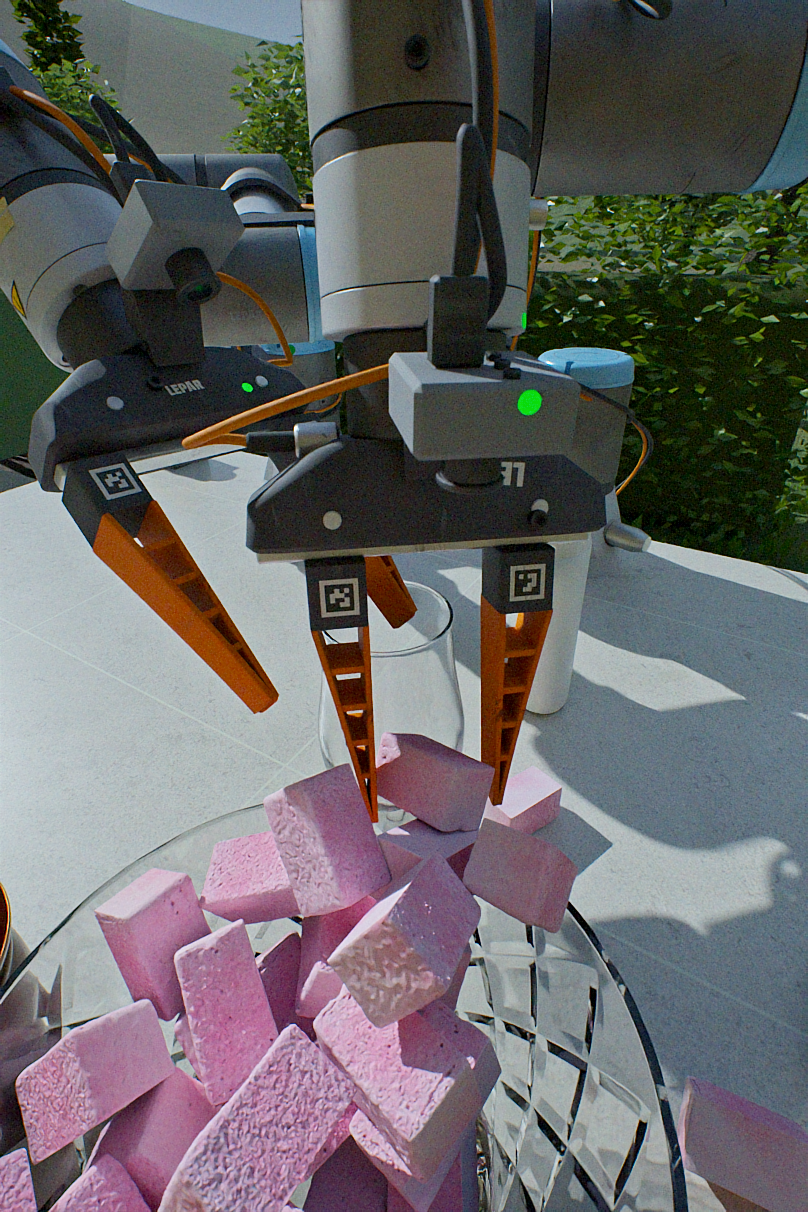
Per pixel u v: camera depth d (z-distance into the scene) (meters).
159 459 0.239
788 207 1.922
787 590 0.598
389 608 0.274
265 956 0.230
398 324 0.162
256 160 0.486
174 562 0.222
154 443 0.239
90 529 0.216
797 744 0.425
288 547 0.186
